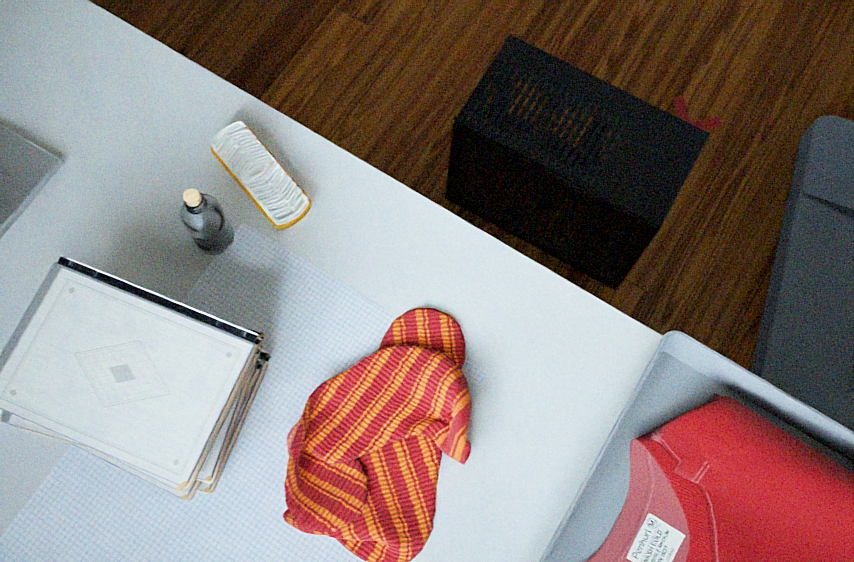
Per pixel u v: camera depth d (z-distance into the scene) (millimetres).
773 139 1806
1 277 867
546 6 1910
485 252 888
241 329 750
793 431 827
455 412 792
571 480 810
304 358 845
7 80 945
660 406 833
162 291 866
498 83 1473
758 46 1885
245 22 1879
